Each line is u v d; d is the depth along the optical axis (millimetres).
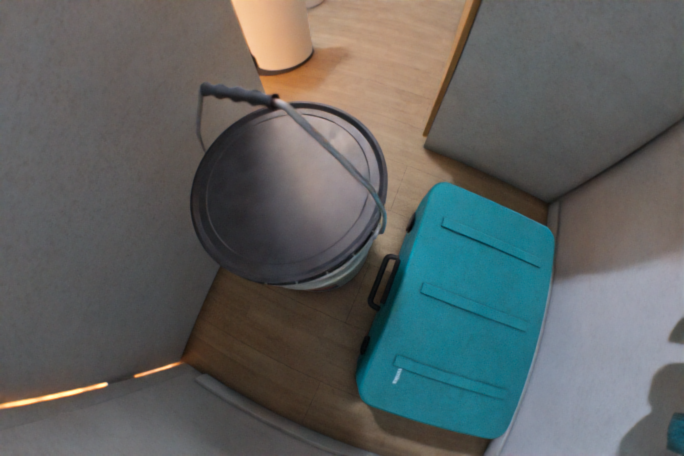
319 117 387
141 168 339
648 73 229
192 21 290
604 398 297
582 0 213
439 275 482
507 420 387
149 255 421
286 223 334
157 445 284
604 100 348
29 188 161
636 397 228
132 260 380
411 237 560
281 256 320
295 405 598
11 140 120
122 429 264
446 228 511
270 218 336
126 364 404
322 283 451
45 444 125
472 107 578
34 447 106
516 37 353
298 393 609
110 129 255
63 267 237
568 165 570
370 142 365
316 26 1083
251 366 630
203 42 336
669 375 182
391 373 429
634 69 246
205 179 356
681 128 240
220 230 332
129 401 339
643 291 306
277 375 624
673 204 266
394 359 437
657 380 202
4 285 141
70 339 258
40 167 170
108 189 289
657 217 306
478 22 365
